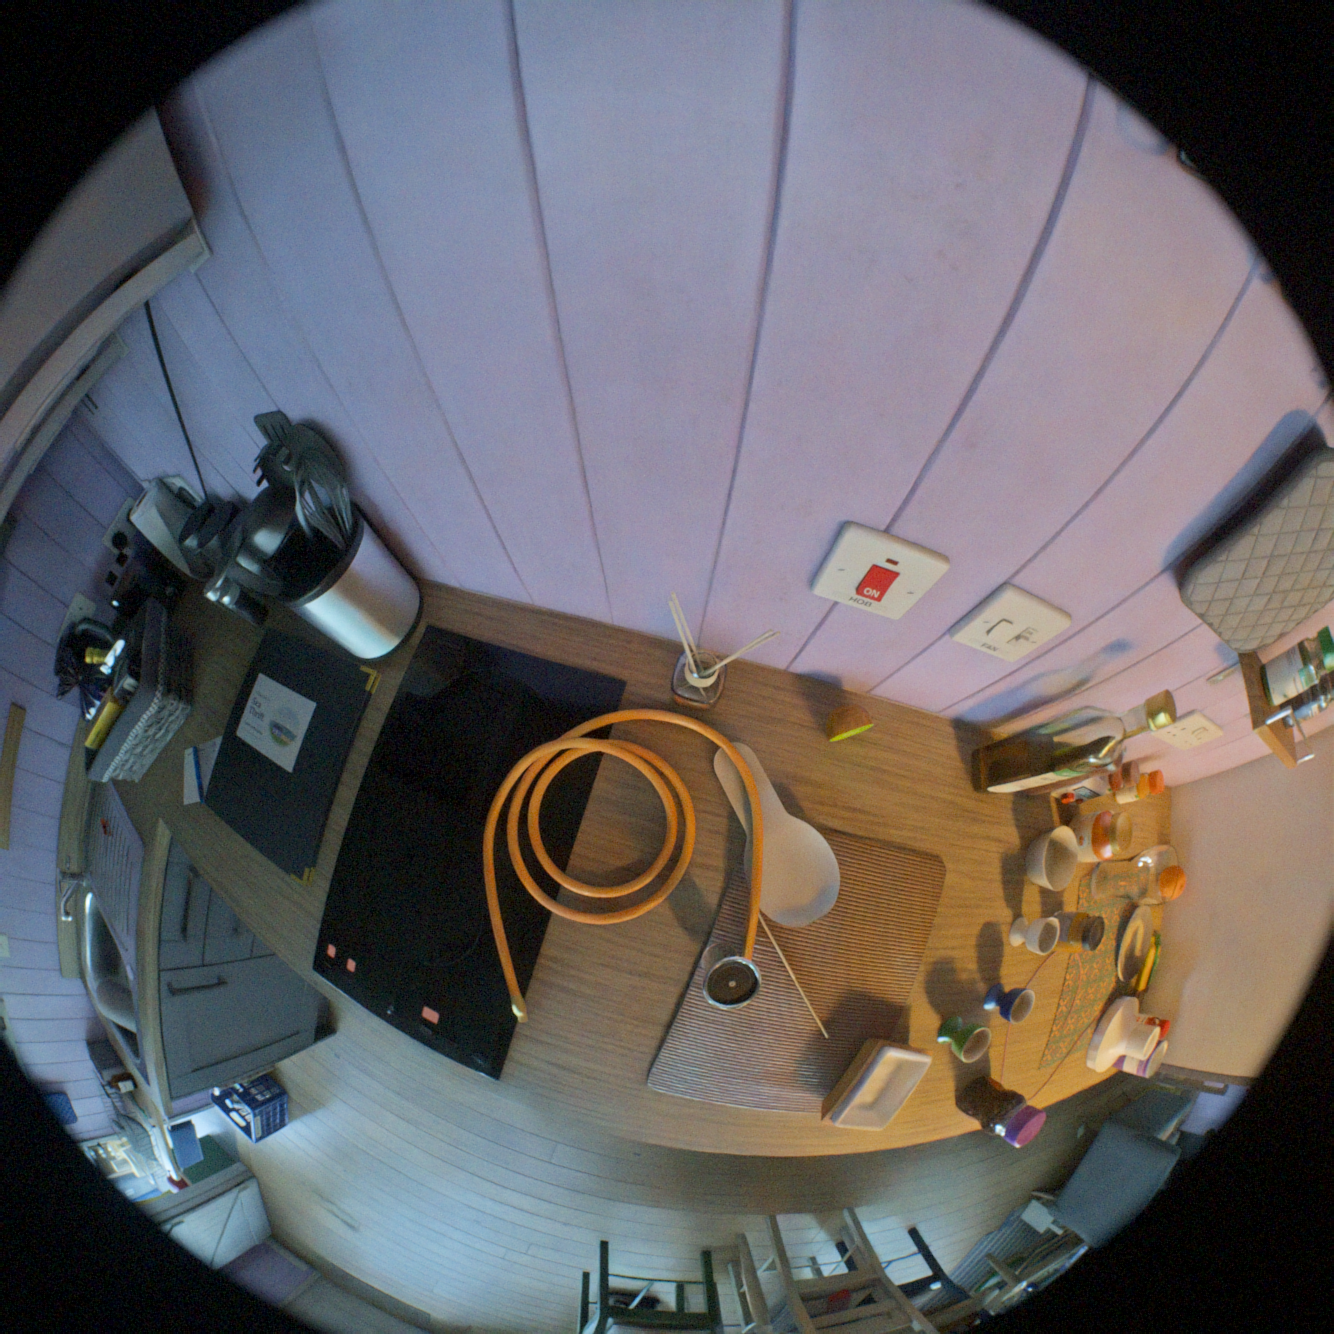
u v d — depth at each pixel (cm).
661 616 46.2
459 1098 85.0
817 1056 30.6
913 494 21.0
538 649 50.9
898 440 18.2
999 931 33.9
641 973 36.4
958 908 36.2
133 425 27.5
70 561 32.1
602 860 41.3
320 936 36.0
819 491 23.8
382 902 38.5
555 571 43.8
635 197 10.5
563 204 11.1
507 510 35.6
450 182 9.6
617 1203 64.5
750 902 36.9
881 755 44.4
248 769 42.0
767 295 13.7
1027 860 36.5
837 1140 24.7
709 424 22.0
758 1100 28.7
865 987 33.6
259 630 54.2
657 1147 78.3
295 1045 68.0
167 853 40.8
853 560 27.1
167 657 45.0
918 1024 30.7
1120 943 27.2
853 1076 26.7
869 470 20.8
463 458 30.5
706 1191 66.7
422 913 38.3
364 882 39.3
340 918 37.3
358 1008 32.8
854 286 11.7
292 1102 68.8
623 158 8.7
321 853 40.8
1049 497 15.8
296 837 39.8
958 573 24.8
